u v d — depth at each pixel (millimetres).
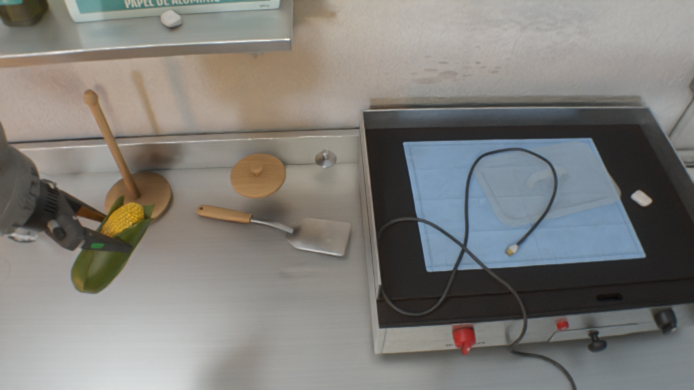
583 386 857
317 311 946
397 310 789
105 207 1069
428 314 794
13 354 870
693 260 848
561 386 858
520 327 817
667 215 910
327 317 939
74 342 891
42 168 1125
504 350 901
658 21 942
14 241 1025
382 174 961
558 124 1054
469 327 800
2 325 905
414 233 880
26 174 490
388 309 798
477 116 1024
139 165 1140
